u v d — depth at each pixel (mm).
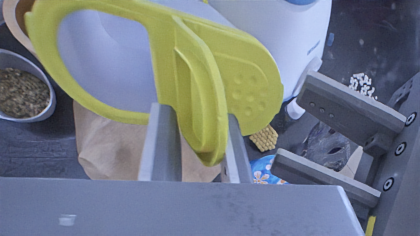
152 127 80
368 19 555
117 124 323
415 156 108
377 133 126
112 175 332
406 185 107
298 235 56
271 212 57
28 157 328
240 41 95
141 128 344
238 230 52
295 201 62
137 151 347
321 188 68
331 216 63
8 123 317
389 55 594
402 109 141
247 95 113
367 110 115
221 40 93
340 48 529
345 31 531
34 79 312
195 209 51
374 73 578
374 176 143
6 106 303
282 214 58
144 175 65
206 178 428
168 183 53
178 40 86
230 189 57
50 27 74
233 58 99
